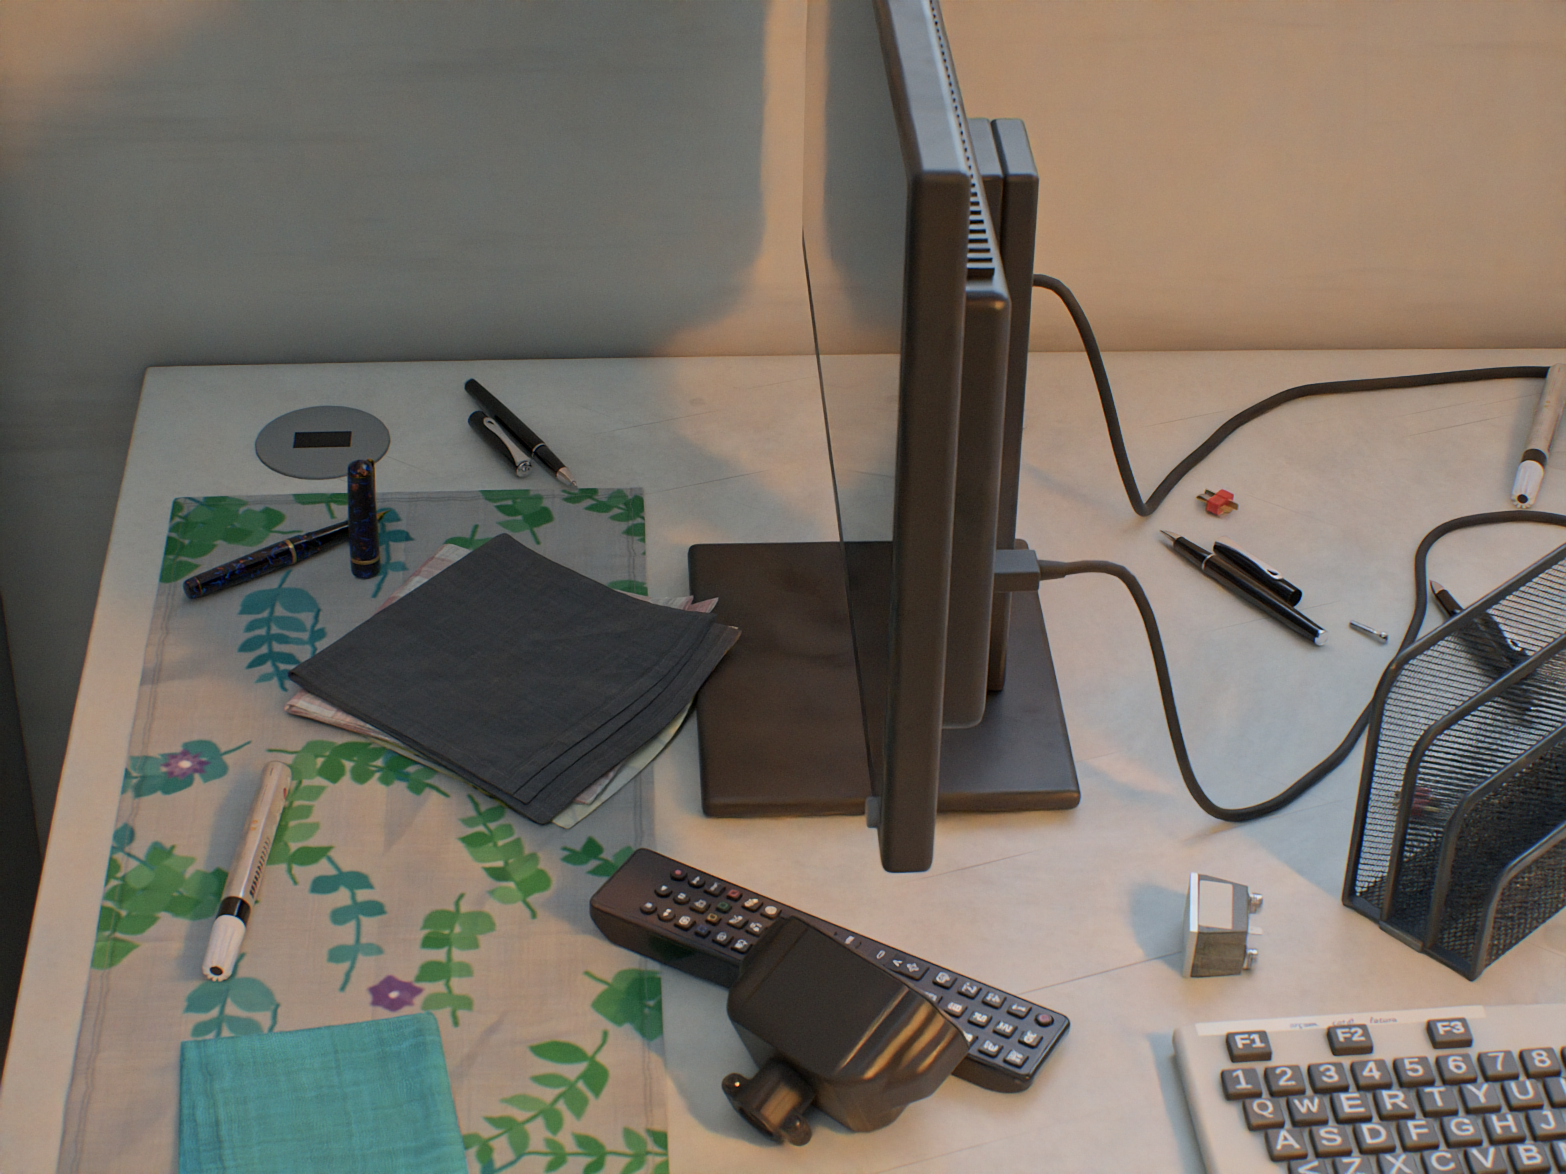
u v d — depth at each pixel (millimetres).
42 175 1768
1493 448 1787
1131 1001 1401
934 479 1202
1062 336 1867
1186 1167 1315
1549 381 1819
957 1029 1307
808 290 1702
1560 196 1830
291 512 1710
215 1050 1353
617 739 1535
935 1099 1348
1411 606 1656
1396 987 1410
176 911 1437
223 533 1692
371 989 1397
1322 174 1814
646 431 1786
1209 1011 1396
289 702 1555
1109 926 1442
